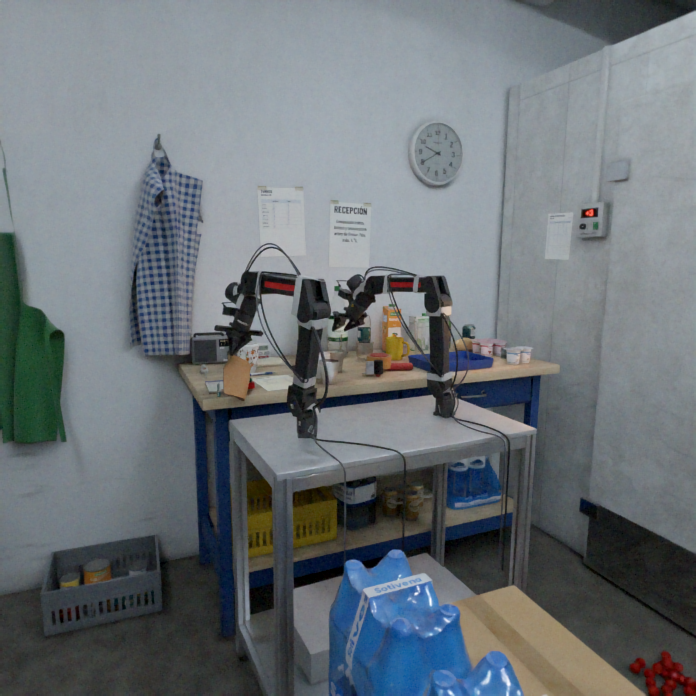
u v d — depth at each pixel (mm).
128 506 2305
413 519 2285
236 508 1721
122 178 2106
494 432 1603
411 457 1453
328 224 2475
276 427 1638
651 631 1975
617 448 2180
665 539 2008
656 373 2003
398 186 2588
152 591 2103
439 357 1732
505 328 2866
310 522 2240
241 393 1707
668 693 1653
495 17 2661
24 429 2010
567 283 2459
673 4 3106
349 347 2612
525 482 1652
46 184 2007
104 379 2190
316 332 1444
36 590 2194
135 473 2296
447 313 1722
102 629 1967
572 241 2418
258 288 1576
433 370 1753
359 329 2494
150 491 2333
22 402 2002
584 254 2362
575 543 2508
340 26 2359
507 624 1082
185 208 2180
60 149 2008
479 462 2388
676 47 1934
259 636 1721
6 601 2123
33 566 2189
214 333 2270
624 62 2128
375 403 1913
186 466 2379
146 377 2255
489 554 2481
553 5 2786
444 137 2619
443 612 855
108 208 2102
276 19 2247
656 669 1746
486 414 1787
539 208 2590
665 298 1953
